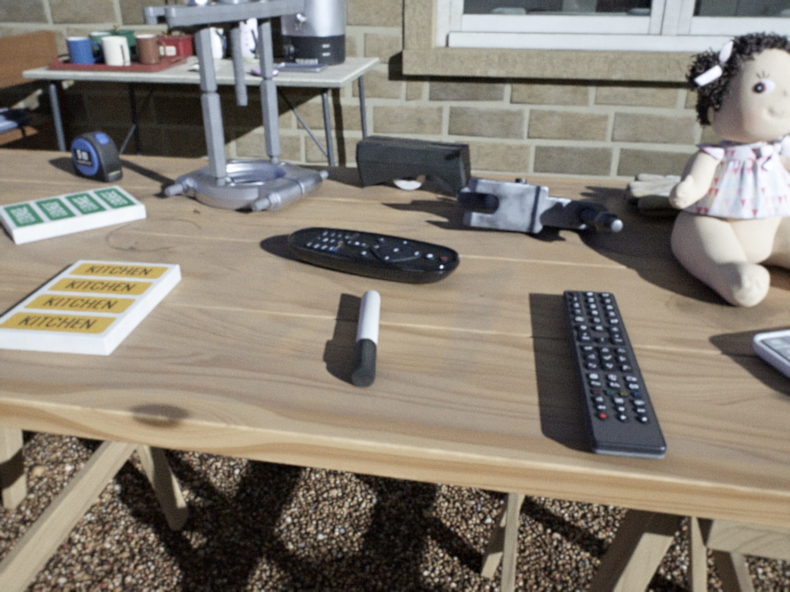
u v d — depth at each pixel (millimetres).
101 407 480
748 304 605
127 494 1481
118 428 482
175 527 1369
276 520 1408
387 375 517
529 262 713
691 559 1150
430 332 577
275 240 771
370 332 545
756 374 517
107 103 2950
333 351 549
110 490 1484
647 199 804
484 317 602
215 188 860
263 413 473
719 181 665
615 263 710
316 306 622
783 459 428
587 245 756
